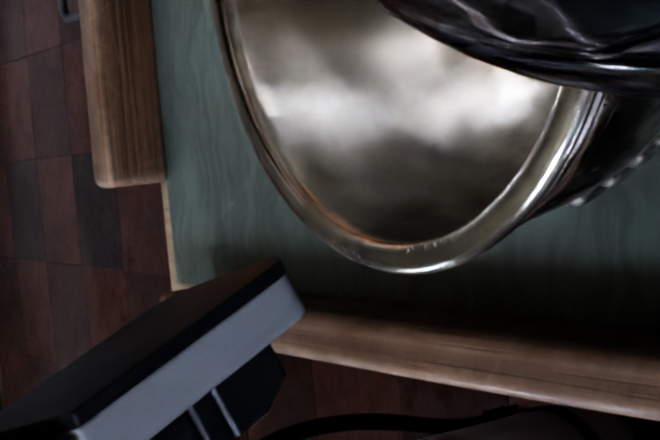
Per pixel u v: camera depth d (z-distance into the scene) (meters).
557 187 0.195
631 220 0.283
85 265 2.674
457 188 0.247
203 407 0.135
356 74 0.269
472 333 0.299
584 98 0.175
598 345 0.264
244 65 0.260
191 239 0.475
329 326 0.349
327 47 0.269
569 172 0.192
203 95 0.455
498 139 0.257
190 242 0.476
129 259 2.467
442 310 0.338
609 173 0.207
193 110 0.463
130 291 2.479
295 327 0.364
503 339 0.288
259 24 0.265
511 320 0.309
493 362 0.289
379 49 0.272
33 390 0.140
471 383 0.298
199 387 0.130
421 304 0.355
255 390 0.141
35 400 0.133
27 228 2.978
